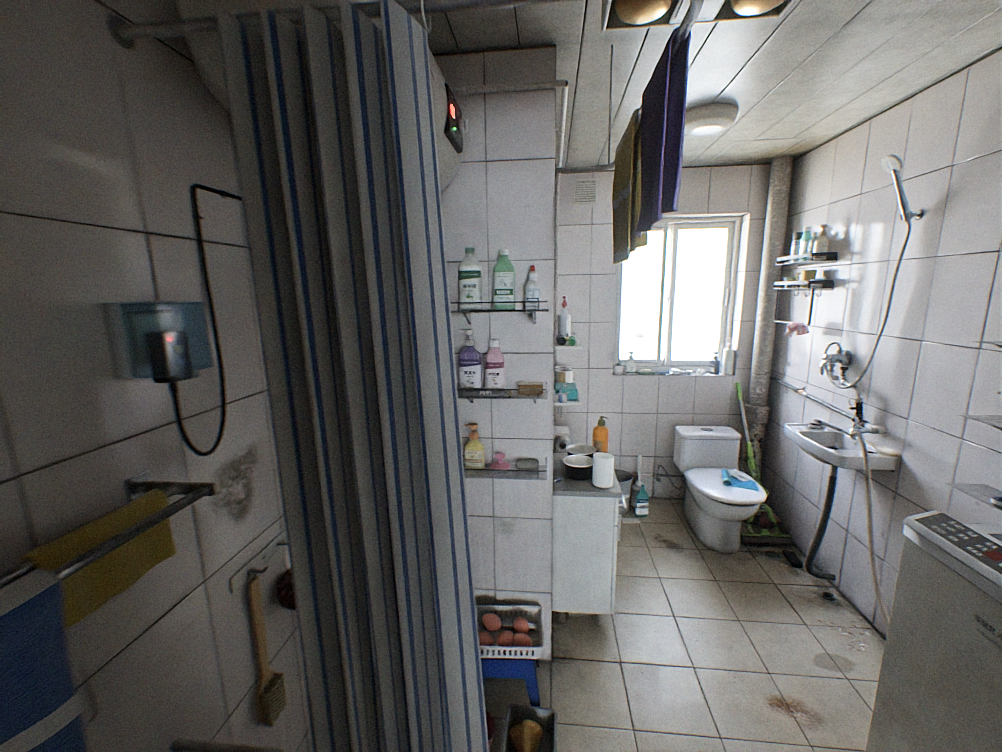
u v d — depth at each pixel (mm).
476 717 936
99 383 676
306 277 682
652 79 875
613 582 2012
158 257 776
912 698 1111
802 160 2673
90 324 662
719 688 1760
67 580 560
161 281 782
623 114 2018
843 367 2221
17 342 571
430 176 682
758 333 2934
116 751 705
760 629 2060
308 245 681
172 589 809
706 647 1962
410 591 827
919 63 1598
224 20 601
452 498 798
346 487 821
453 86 1490
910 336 1865
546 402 1672
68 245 632
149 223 758
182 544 830
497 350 1595
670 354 3295
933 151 1759
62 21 621
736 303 3113
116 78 699
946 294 1697
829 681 1783
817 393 2510
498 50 1455
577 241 3062
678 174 784
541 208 1537
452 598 826
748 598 2267
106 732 689
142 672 750
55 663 491
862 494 2146
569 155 2620
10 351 564
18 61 570
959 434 1640
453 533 809
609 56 1516
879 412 2038
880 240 2038
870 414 2095
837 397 2336
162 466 787
